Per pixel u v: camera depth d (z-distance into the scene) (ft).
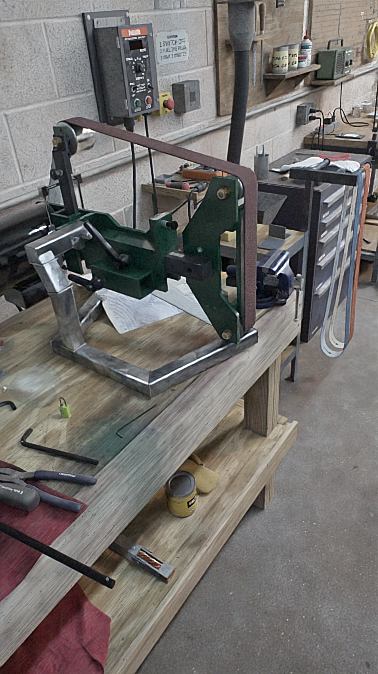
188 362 3.344
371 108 11.351
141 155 5.748
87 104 5.018
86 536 2.626
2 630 2.278
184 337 3.833
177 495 4.164
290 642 4.593
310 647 4.545
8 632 2.318
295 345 7.388
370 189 13.327
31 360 3.717
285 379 7.830
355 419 6.974
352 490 5.967
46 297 4.112
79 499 2.603
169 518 4.335
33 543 2.323
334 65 8.590
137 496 2.955
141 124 5.743
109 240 3.486
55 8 4.413
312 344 8.582
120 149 5.592
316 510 5.768
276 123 8.435
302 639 4.607
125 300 4.293
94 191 5.443
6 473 2.737
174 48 5.814
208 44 6.320
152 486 3.075
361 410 7.118
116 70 4.816
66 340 3.538
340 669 4.378
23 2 4.155
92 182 5.380
